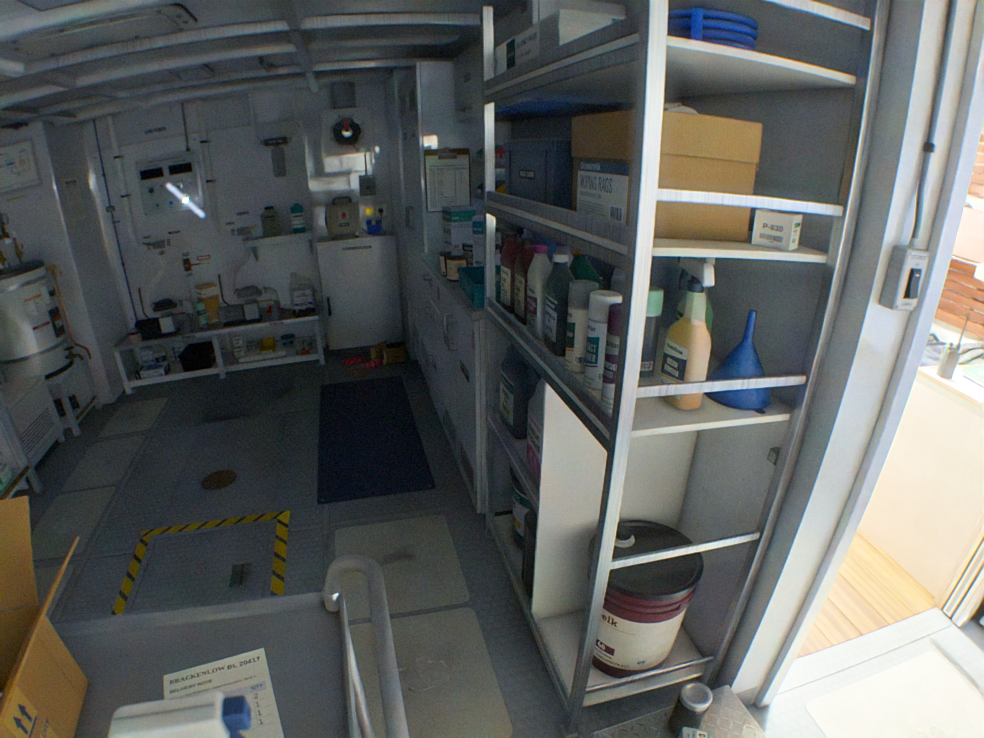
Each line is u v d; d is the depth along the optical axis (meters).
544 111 1.810
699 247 0.836
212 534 2.283
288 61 2.347
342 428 3.067
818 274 0.939
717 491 1.412
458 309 2.034
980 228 2.149
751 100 0.985
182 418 3.287
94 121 2.997
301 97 3.307
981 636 1.614
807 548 1.160
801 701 1.499
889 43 0.640
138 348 3.924
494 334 1.785
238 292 3.734
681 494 1.573
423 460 2.752
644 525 1.533
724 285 1.239
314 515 2.389
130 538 2.262
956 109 0.659
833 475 1.049
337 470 2.694
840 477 1.058
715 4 0.989
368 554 2.162
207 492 2.562
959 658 1.548
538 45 1.021
